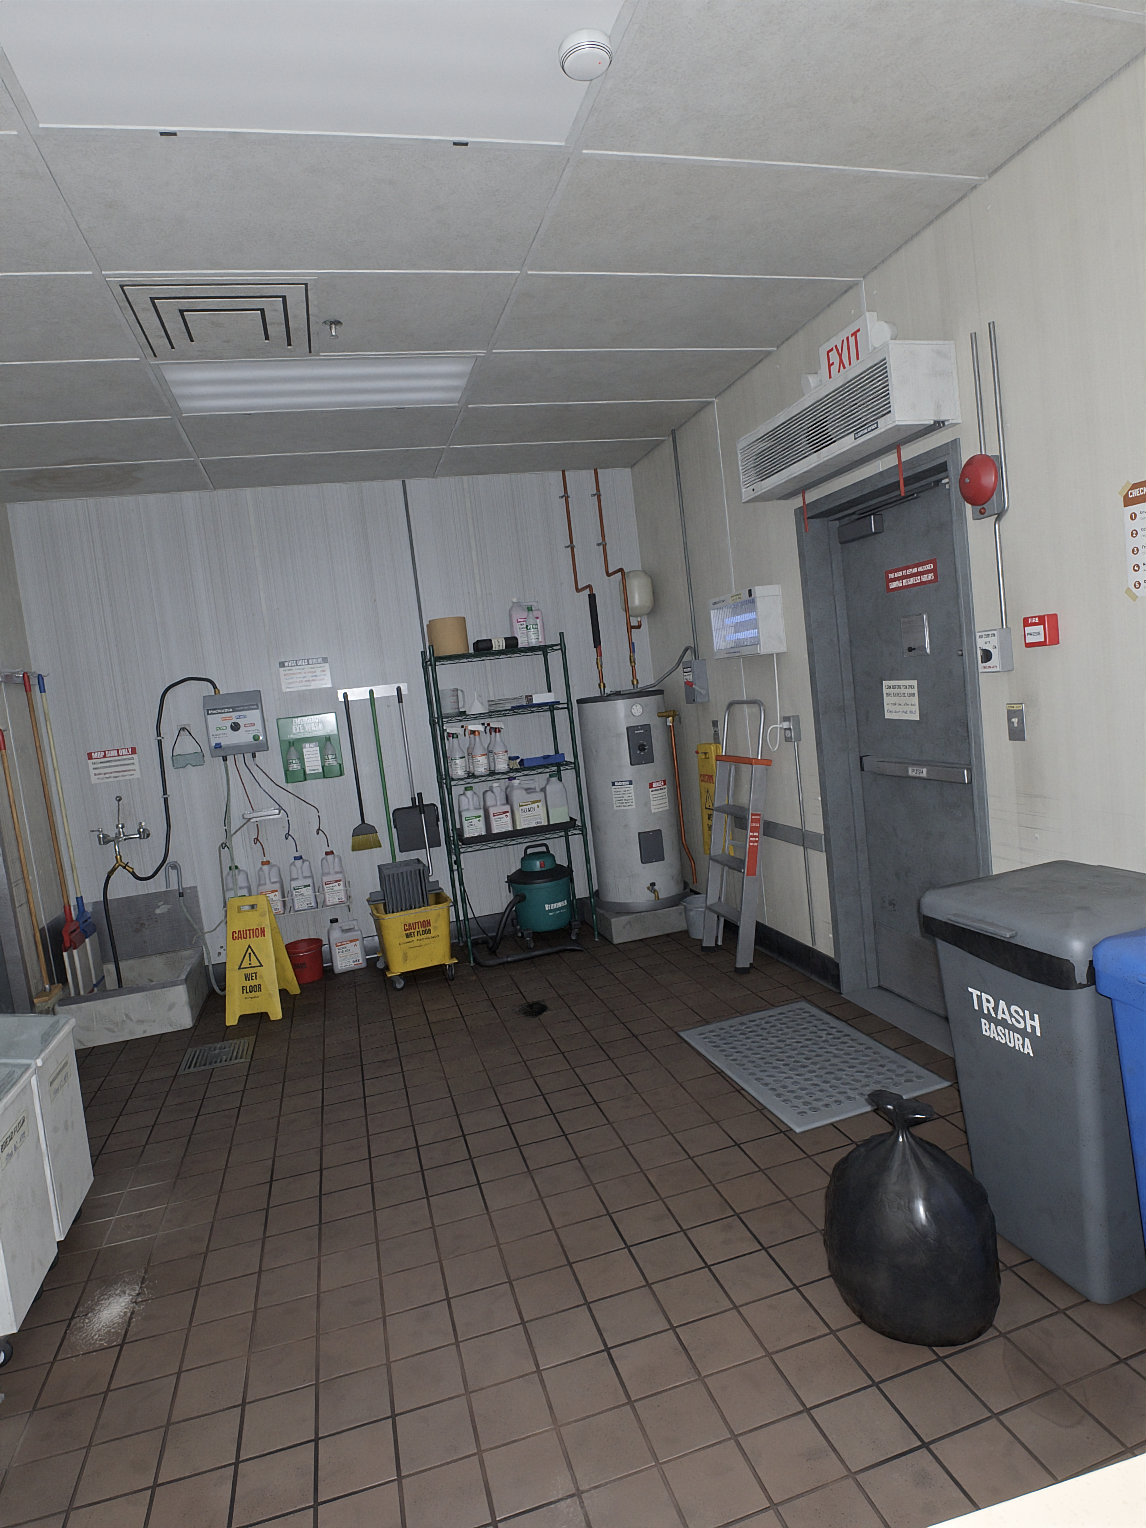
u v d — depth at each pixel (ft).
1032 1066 5.998
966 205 8.075
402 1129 9.770
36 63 5.122
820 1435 5.219
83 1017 13.422
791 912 13.453
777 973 13.344
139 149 6.072
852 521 11.138
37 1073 7.516
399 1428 5.638
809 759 12.322
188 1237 8.083
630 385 12.475
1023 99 6.633
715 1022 11.669
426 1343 6.398
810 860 12.677
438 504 16.455
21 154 5.937
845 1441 5.155
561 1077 10.641
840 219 8.292
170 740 15.426
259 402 11.371
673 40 5.637
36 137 5.765
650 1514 4.834
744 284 9.532
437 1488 5.154
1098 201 6.750
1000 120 6.891
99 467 13.230
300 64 5.451
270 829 15.978
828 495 10.908
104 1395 6.173
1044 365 7.510
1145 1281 5.933
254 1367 6.322
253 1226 8.161
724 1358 5.930
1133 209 6.477
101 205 6.669
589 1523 4.834
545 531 17.042
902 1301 5.681
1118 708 7.289
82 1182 8.327
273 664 15.818
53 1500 5.298
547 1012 12.853
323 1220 8.145
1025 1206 6.354
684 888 16.752
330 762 15.904
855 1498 4.775
